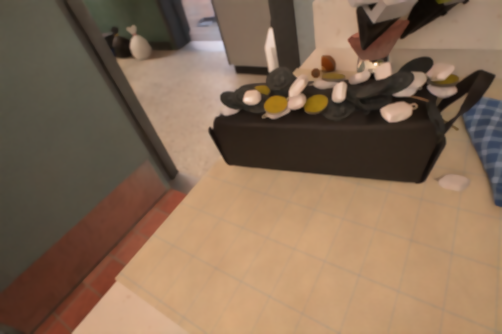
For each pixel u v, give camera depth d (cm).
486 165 28.9
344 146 29.7
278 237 29.7
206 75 274.1
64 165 115.9
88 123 120.0
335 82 31.9
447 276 23.5
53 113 108.4
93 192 128.8
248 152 35.5
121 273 30.9
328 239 28.2
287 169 35.3
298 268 26.8
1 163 98.8
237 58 242.6
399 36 33.9
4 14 90.7
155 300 27.8
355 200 30.8
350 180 32.9
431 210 28.0
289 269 26.9
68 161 116.9
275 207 32.6
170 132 214.4
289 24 61.5
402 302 22.9
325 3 53.6
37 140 106.1
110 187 135.2
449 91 27.7
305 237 29.0
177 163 185.0
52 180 113.5
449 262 24.2
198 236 32.1
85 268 134.0
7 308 110.7
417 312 22.1
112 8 357.2
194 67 295.4
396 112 26.0
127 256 140.4
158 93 269.5
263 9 200.2
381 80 28.2
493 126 30.7
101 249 138.7
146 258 31.6
